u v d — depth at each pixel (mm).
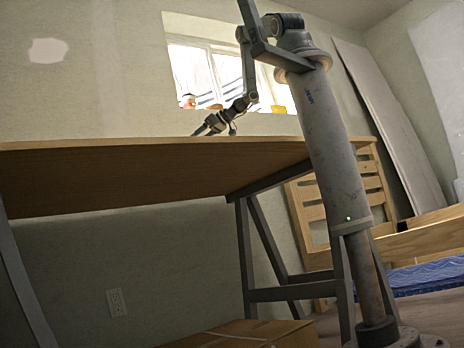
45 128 1366
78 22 1597
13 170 690
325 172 907
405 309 1383
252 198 1660
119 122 1579
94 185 982
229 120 1445
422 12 2828
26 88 1357
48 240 1246
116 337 1271
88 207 1255
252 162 1181
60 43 1509
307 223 1955
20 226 1196
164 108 1744
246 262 1525
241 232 1575
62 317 1179
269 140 983
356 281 874
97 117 1522
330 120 917
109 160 804
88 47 1593
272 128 2142
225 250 1692
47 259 1220
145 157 851
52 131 1381
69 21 1568
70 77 1497
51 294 1185
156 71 1784
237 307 1628
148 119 1673
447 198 2833
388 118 2795
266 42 816
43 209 1112
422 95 2957
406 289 1610
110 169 873
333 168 895
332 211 896
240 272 1700
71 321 1193
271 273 1803
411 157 2738
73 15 1590
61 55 1497
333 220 896
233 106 1435
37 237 1223
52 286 1198
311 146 939
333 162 897
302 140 1065
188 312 1483
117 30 1719
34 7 1469
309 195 2052
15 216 1109
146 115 1673
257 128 2069
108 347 1238
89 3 1665
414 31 2742
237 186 1569
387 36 3166
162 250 1511
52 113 1402
